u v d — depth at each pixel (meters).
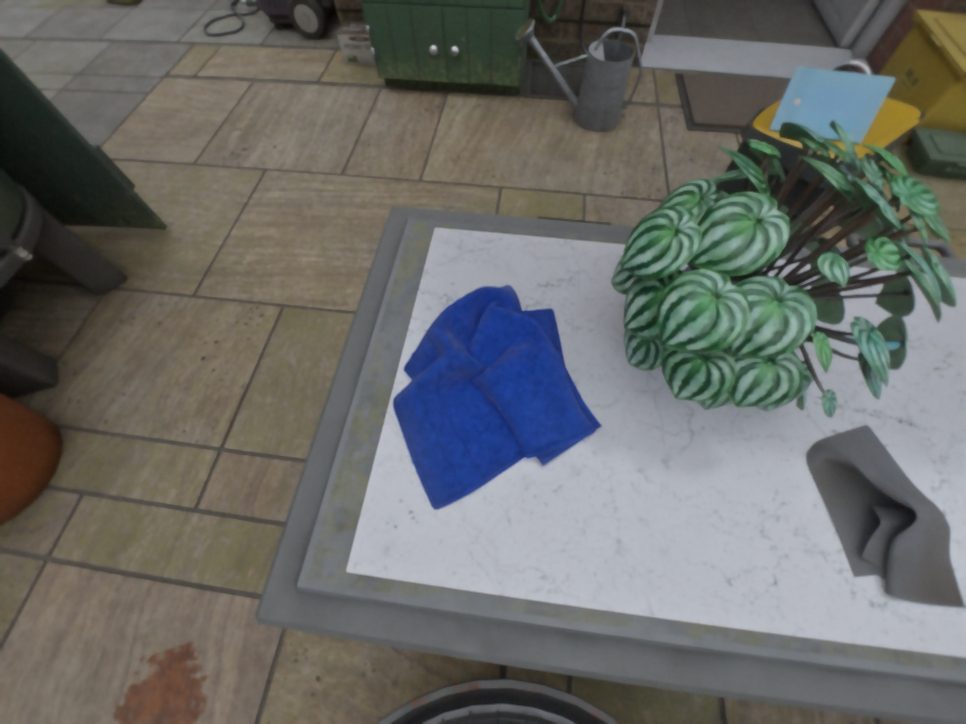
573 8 1.632
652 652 0.347
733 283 0.382
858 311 0.485
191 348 1.129
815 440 0.412
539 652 0.348
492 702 0.501
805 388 0.321
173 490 0.949
